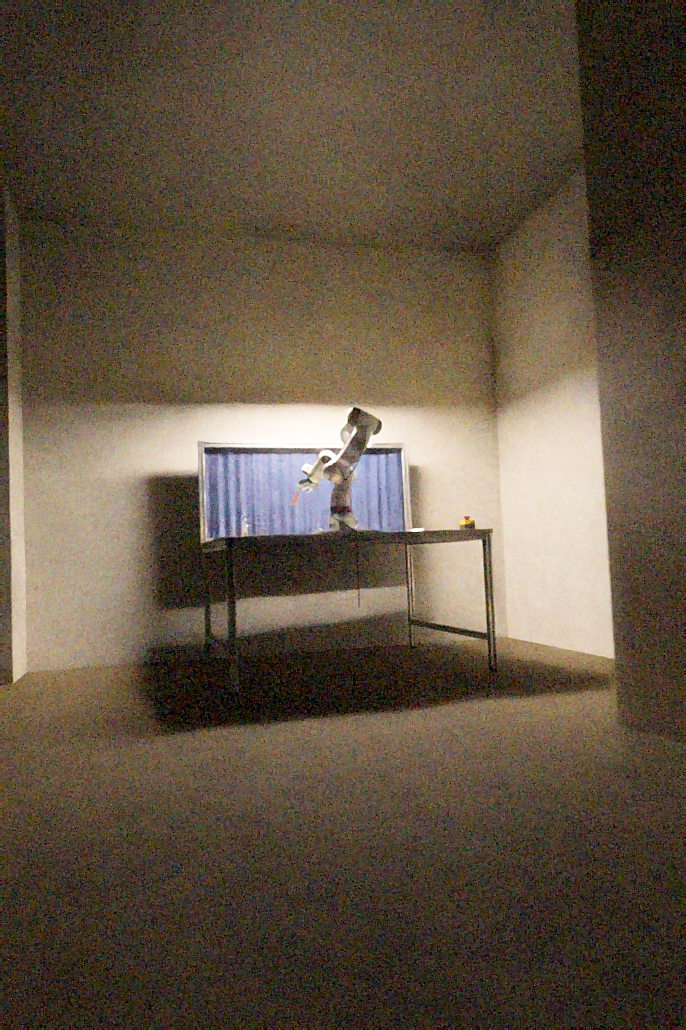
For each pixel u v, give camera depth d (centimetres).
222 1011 112.9
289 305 555.4
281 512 522.1
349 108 398.2
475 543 581.6
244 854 172.9
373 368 569.2
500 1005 111.6
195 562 526.0
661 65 252.3
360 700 351.8
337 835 182.4
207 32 336.8
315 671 447.2
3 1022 112.4
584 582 478.6
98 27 331.0
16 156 431.6
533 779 220.5
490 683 383.0
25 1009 115.5
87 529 509.0
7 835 191.5
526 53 359.8
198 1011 113.2
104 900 152.0
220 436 536.1
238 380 542.0
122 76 364.8
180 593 522.1
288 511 523.8
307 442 524.4
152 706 357.6
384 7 325.8
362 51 353.7
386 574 561.5
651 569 264.0
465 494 582.1
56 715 345.2
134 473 519.2
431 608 568.9
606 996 112.8
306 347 556.7
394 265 578.9
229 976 122.4
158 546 520.3
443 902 145.2
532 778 221.5
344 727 297.5
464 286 593.1
